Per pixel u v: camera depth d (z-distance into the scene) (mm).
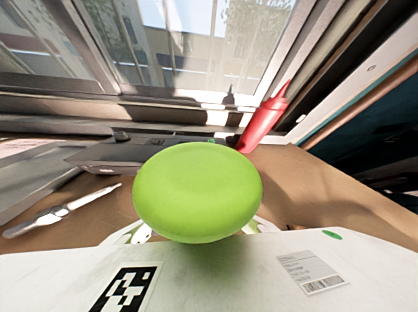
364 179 788
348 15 171
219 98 346
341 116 252
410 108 462
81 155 128
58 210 100
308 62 232
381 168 694
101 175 160
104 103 265
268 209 134
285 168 217
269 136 290
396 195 769
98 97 297
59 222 103
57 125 237
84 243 91
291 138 300
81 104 266
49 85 275
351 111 236
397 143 607
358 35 162
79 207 117
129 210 118
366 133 575
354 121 499
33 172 152
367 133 576
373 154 688
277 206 139
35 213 108
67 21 189
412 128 499
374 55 147
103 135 267
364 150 720
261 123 183
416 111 476
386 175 822
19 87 283
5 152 186
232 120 322
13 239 90
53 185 127
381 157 657
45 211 97
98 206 119
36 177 145
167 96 335
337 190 174
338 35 182
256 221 67
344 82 175
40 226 99
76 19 193
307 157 269
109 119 293
